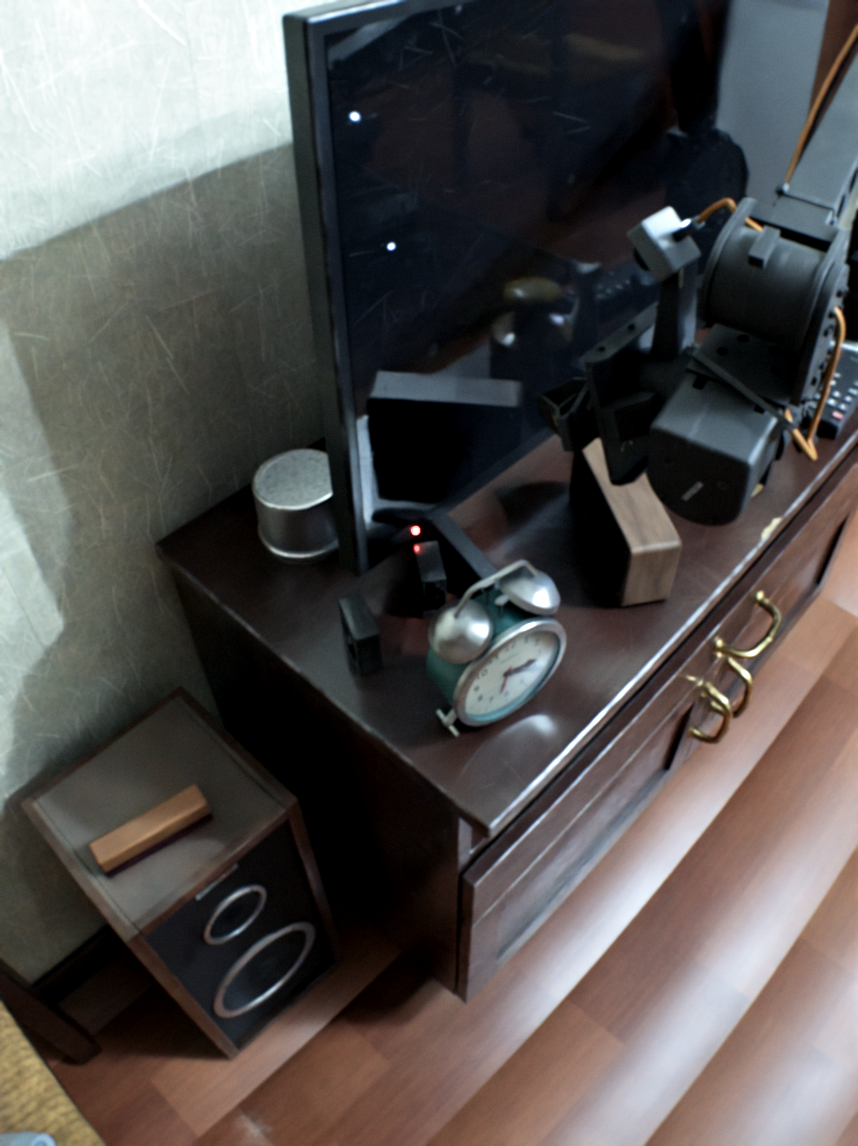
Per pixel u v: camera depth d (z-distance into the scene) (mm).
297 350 853
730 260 443
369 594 762
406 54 466
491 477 786
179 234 683
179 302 719
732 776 1314
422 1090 1006
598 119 630
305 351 862
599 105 622
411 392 636
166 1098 992
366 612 687
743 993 1075
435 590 737
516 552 794
